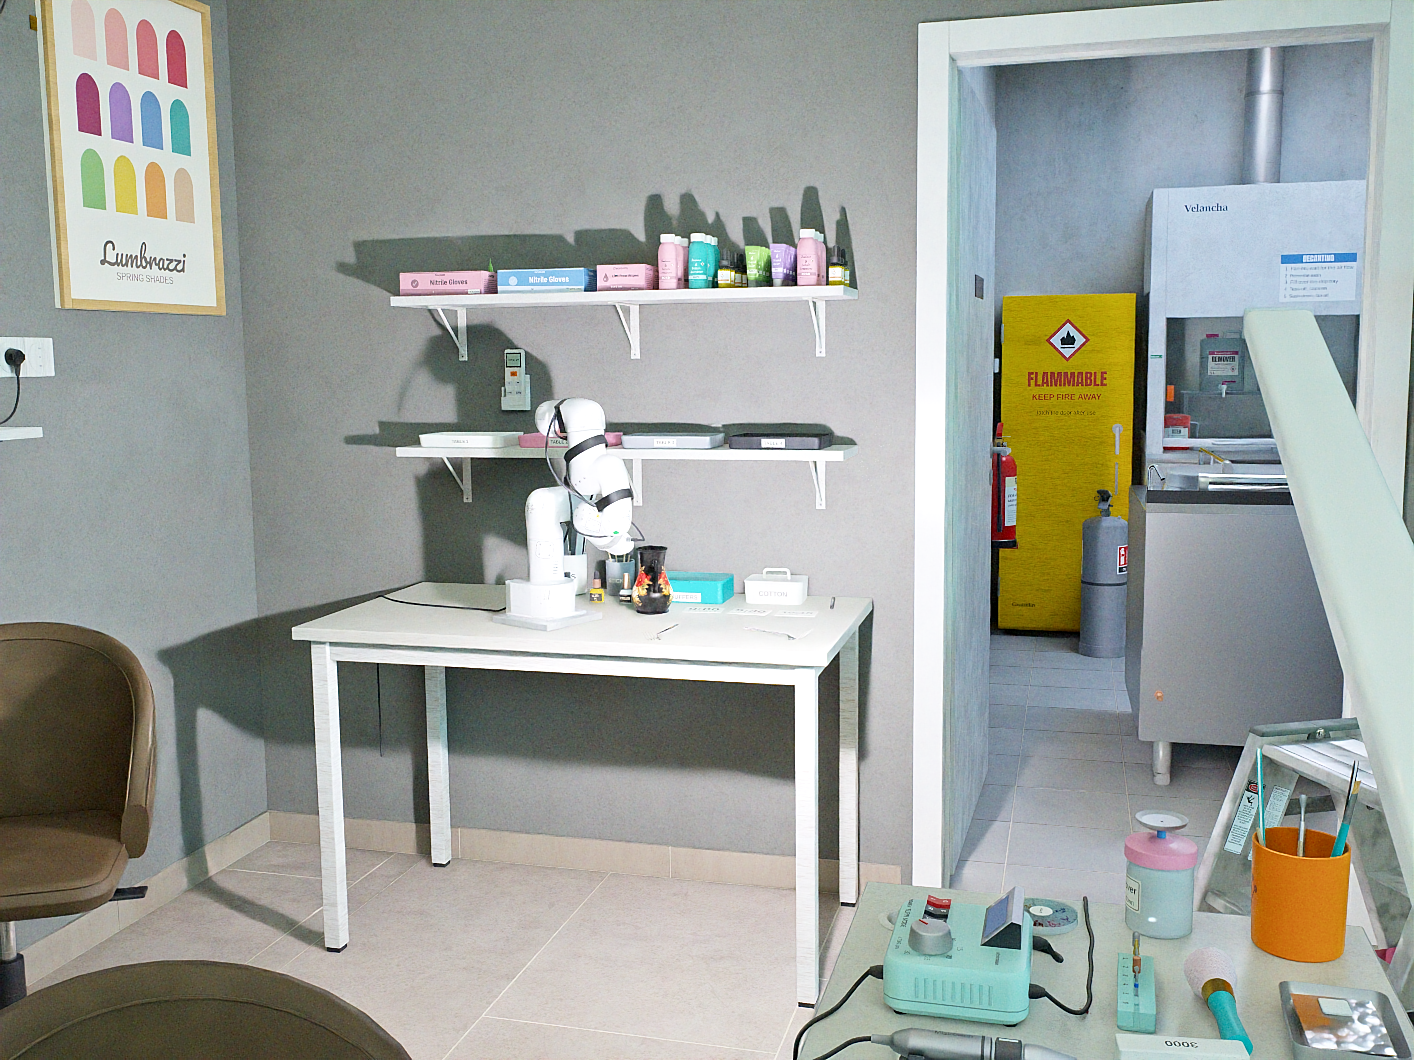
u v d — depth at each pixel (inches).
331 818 118.57
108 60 121.42
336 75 136.46
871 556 127.74
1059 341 243.74
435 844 139.94
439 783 138.98
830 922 125.52
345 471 141.41
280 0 137.13
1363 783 71.90
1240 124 248.70
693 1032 105.27
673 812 136.11
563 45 129.87
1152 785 164.40
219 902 131.75
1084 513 246.10
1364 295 116.69
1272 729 79.67
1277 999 44.94
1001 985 42.82
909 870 130.33
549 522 115.45
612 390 132.62
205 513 137.10
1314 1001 43.54
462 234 134.87
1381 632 20.41
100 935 122.80
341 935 120.07
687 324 129.84
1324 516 23.75
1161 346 232.60
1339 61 243.21
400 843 144.42
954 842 136.14
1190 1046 40.04
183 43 131.52
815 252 118.59
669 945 120.96
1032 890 132.51
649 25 127.44
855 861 128.22
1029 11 118.41
